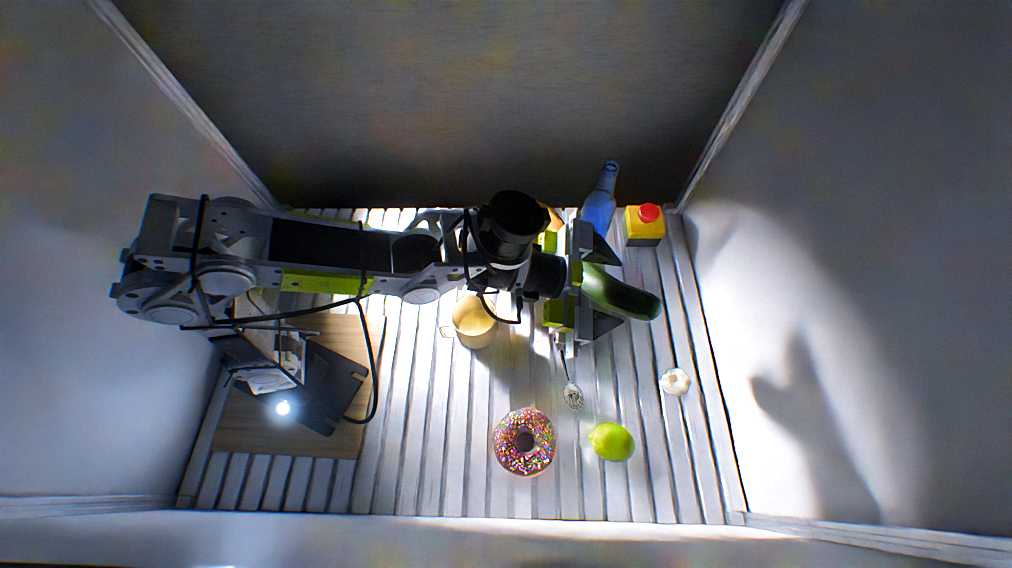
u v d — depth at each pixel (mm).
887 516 387
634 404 695
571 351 492
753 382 608
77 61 509
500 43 754
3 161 436
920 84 357
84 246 518
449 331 770
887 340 388
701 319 763
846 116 438
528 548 326
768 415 571
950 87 332
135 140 586
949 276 332
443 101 870
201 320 422
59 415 491
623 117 898
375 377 458
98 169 535
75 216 507
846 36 438
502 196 422
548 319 477
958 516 325
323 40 755
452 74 812
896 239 379
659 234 798
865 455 412
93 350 530
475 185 1110
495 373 729
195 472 671
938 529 340
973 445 314
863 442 414
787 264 532
